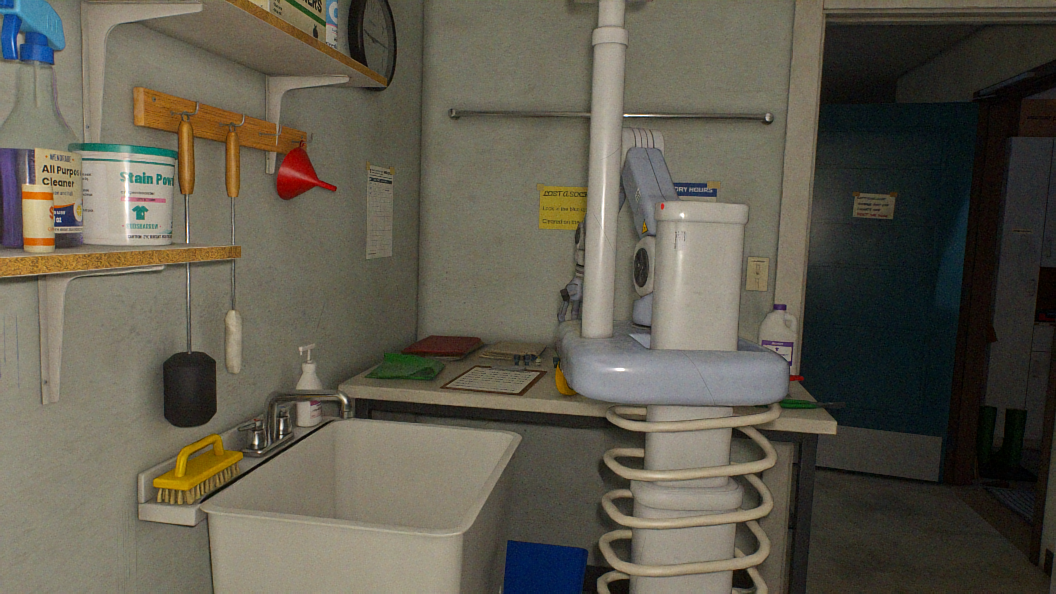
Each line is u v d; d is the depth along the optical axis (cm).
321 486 164.1
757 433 119.5
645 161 140.8
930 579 284.5
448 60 255.5
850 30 389.6
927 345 387.4
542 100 251.7
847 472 407.8
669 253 110.4
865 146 389.2
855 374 400.4
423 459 170.6
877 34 395.4
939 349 386.1
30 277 97.0
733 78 241.2
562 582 241.6
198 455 134.2
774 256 244.6
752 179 243.3
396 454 171.6
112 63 109.7
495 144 255.7
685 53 242.8
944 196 379.2
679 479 106.9
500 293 260.6
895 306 391.1
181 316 129.3
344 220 197.1
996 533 331.1
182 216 128.1
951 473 394.6
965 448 392.3
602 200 113.2
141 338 119.2
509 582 244.4
